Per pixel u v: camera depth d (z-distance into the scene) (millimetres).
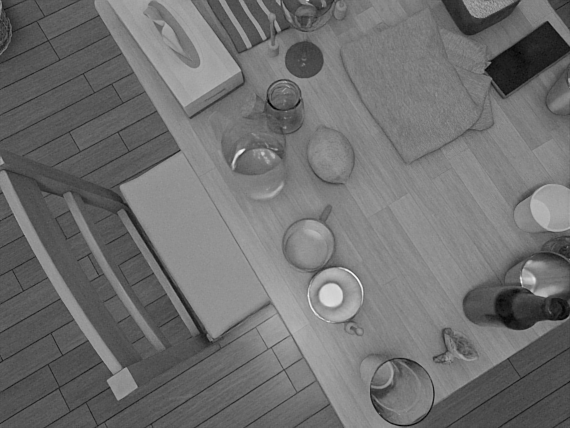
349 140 837
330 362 776
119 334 746
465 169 832
